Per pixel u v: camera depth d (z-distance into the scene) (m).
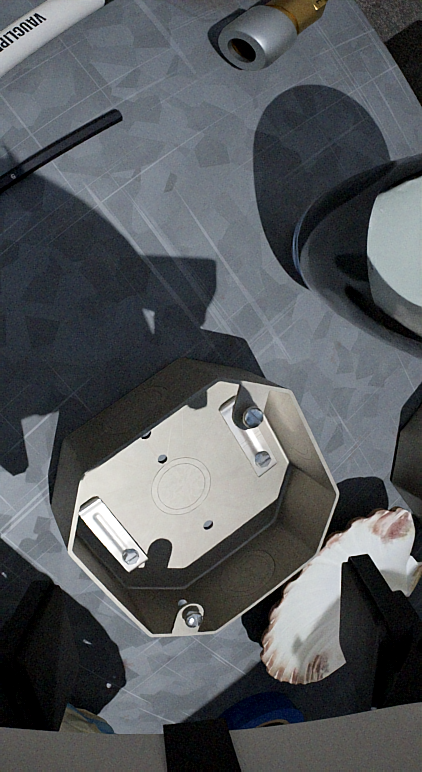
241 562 0.249
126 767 0.060
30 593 0.127
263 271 0.230
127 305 0.209
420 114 0.245
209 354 0.229
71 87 0.177
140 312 0.212
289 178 0.224
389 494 0.297
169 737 0.068
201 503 0.243
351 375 0.263
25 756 0.062
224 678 0.284
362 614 0.114
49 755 0.063
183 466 0.235
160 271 0.211
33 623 0.114
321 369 0.254
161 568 0.244
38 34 0.152
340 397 0.263
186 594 0.247
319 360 0.253
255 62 0.186
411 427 0.281
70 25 0.160
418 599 0.344
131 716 0.265
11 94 0.169
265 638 0.254
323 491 0.235
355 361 0.262
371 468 0.285
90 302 0.203
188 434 0.232
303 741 0.064
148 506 0.233
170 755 0.063
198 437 0.234
